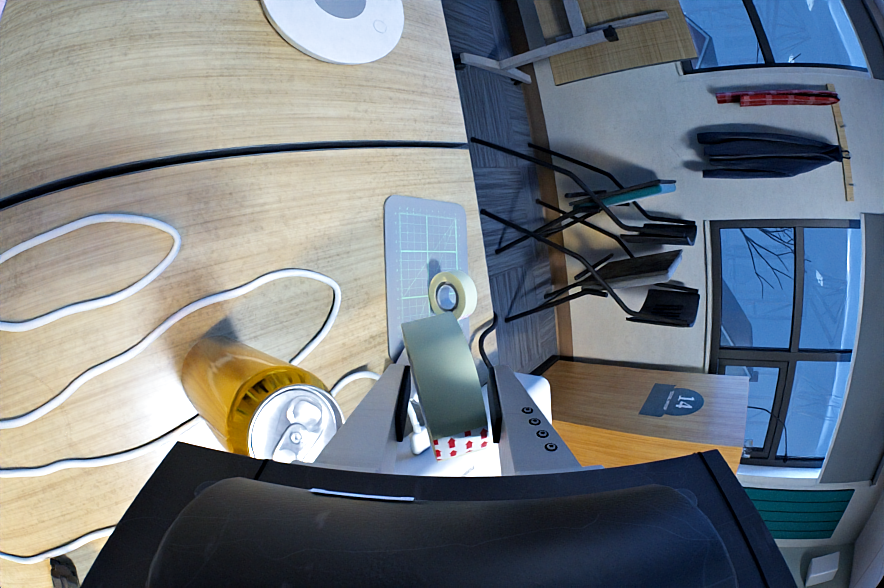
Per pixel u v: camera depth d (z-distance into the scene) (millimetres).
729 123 1327
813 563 916
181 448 66
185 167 260
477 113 1719
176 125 249
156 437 240
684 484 58
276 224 325
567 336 2228
